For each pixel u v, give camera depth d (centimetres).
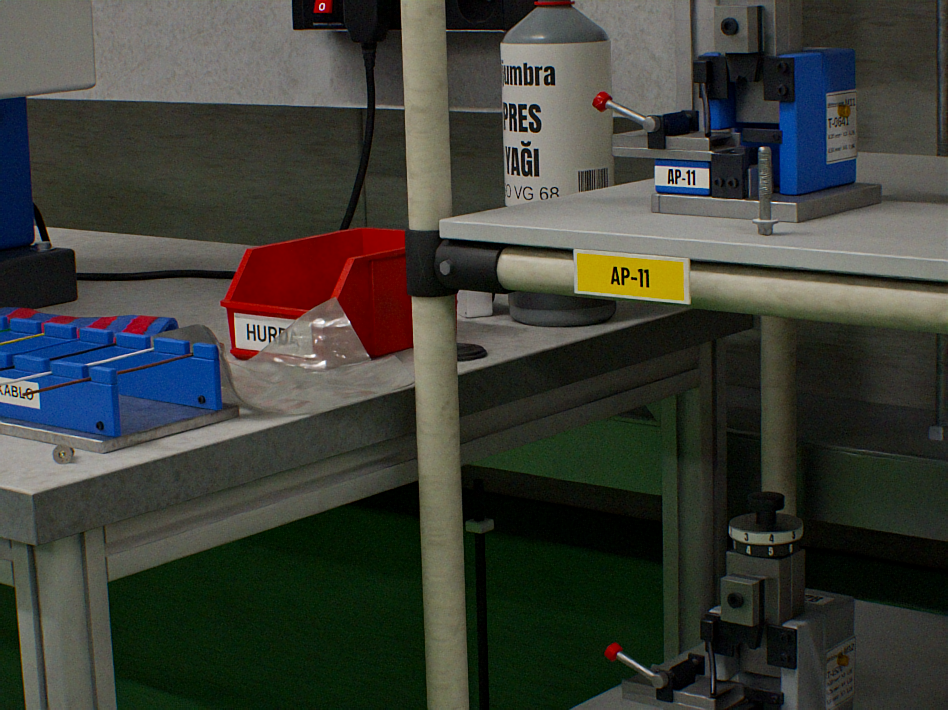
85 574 125.6
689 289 122.4
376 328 153.6
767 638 138.3
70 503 122.3
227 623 230.1
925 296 115.4
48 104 252.7
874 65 184.1
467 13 181.9
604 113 162.2
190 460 129.4
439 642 141.9
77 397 130.7
